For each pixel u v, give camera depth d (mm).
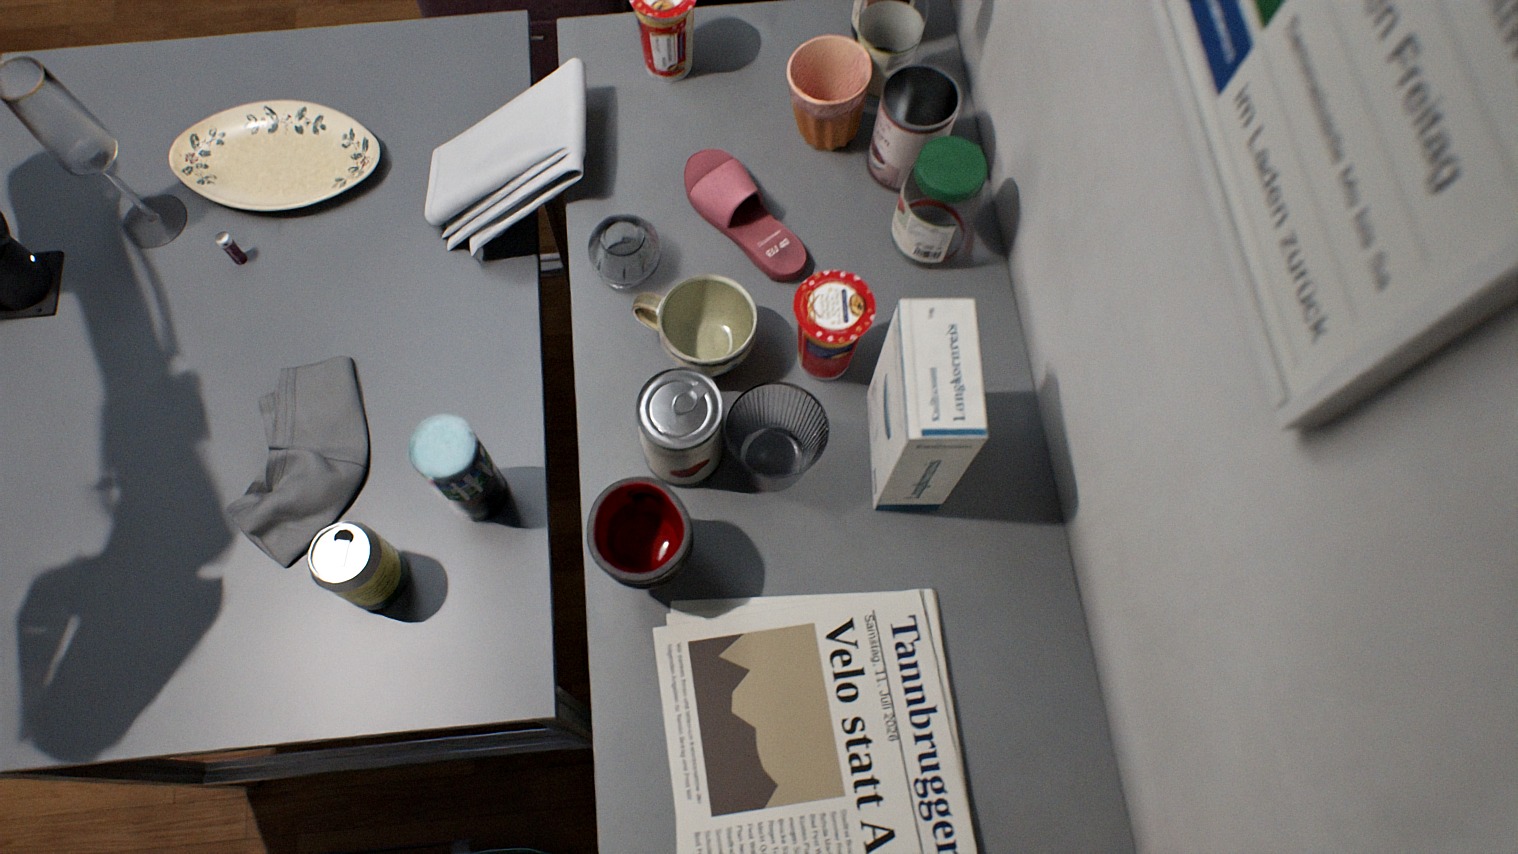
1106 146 785
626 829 861
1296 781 604
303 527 1057
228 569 1052
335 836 1700
